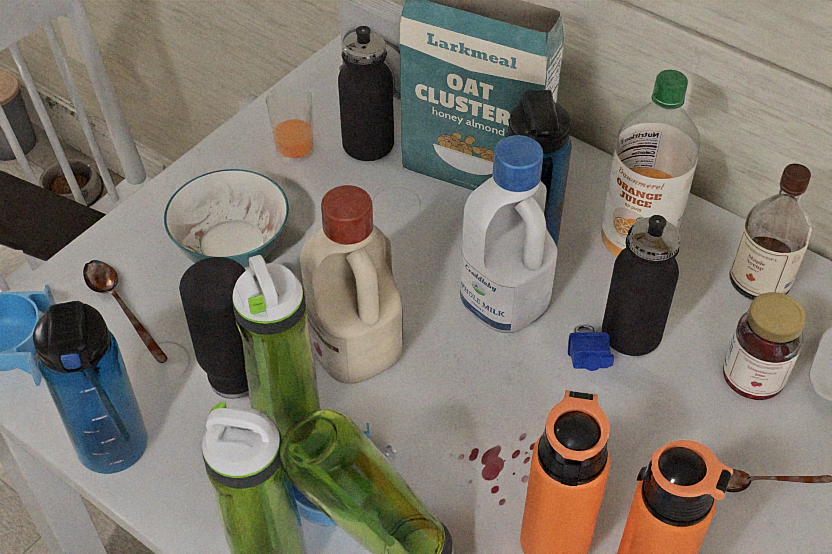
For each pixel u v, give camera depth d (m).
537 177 1.206
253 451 0.959
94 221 1.773
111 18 2.218
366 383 1.309
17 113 2.572
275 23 1.891
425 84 1.413
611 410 1.283
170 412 1.282
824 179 1.385
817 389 1.282
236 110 2.143
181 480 1.224
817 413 1.280
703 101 1.428
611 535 1.180
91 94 2.479
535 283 1.301
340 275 1.238
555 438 0.997
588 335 1.316
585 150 1.567
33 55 2.538
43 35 2.446
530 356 1.334
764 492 1.213
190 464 1.237
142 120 2.406
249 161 1.553
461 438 1.259
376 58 1.428
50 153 2.661
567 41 1.508
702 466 0.977
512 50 1.314
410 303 1.387
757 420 1.274
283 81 1.666
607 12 1.416
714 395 1.296
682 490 0.961
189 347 1.343
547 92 1.293
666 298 1.255
